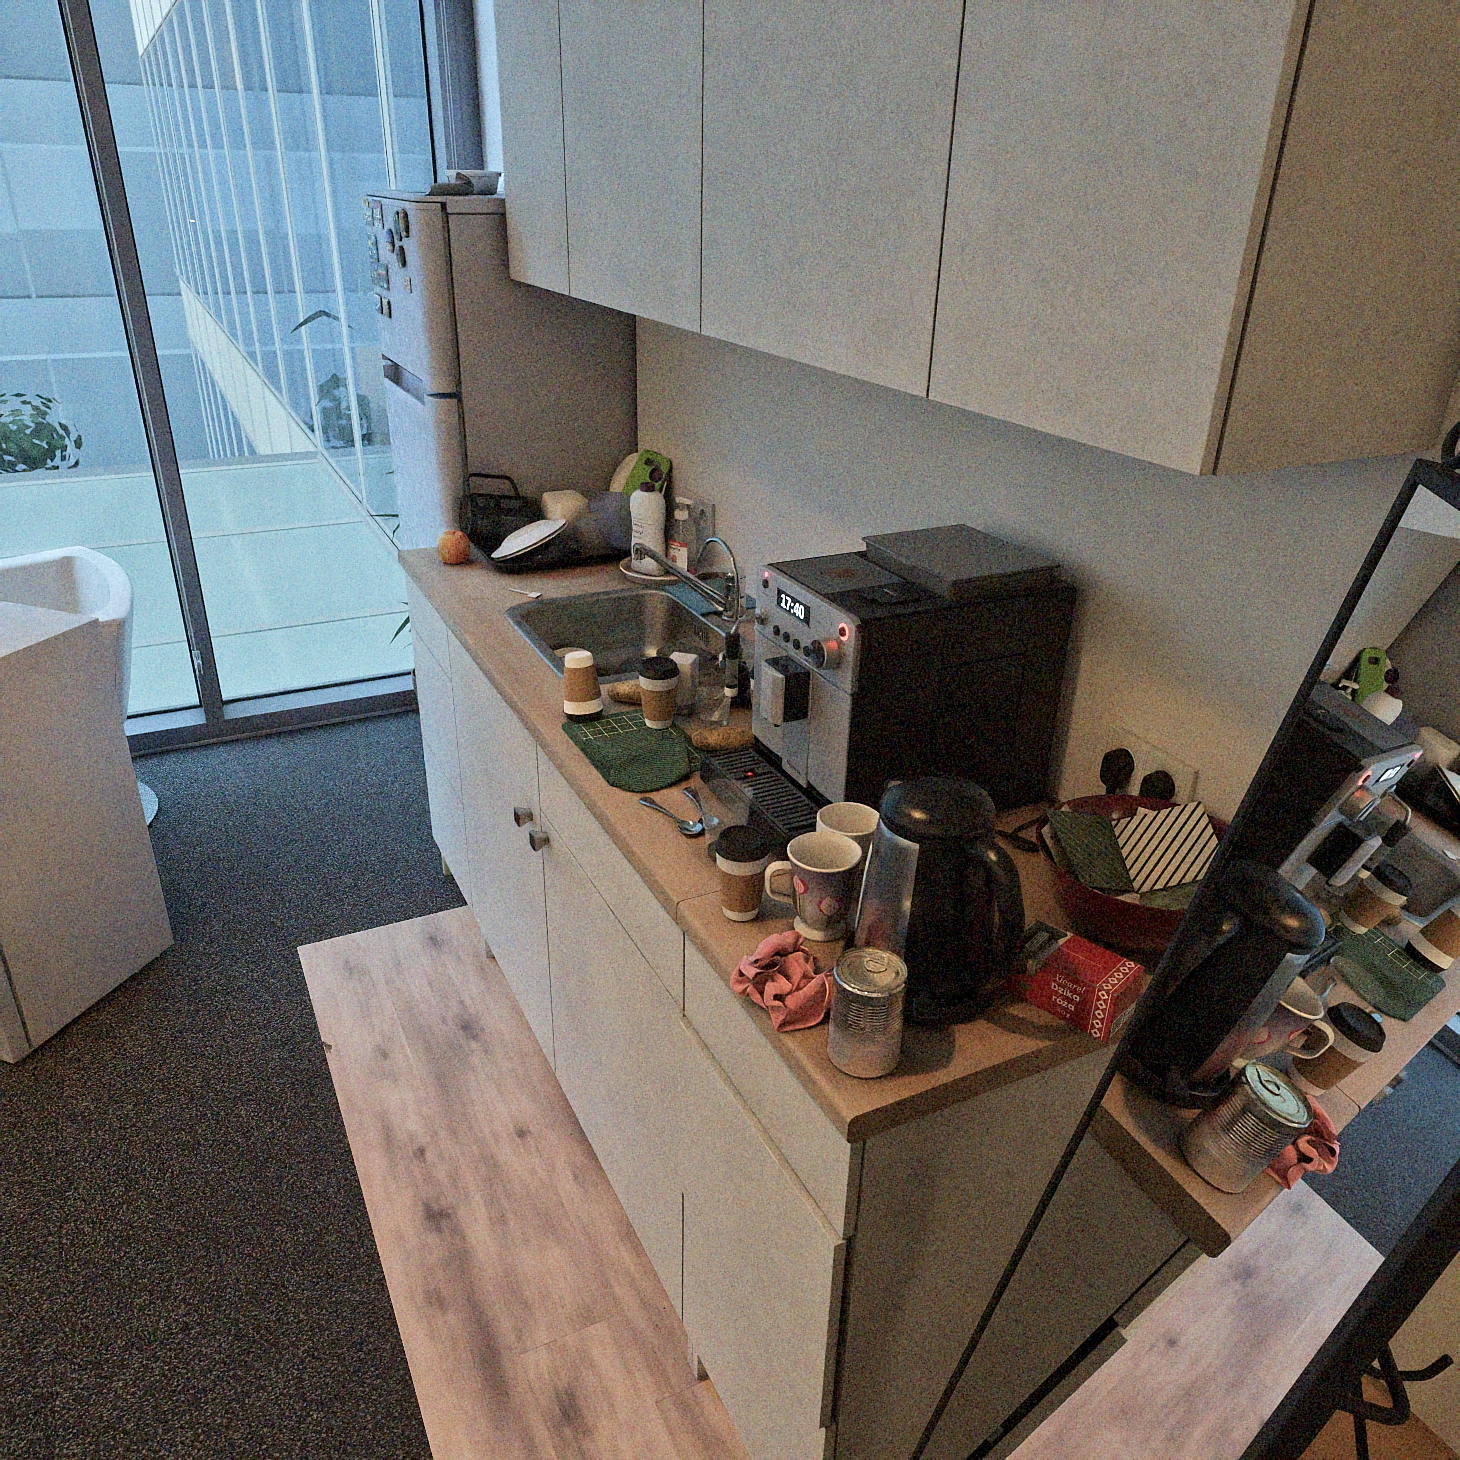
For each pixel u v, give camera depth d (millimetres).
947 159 1205
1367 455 1073
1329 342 992
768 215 1545
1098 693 1587
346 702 3966
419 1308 1948
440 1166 2223
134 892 2666
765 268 1577
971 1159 1249
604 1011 1868
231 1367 1848
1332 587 1240
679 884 1477
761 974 1249
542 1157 2248
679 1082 1562
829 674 1478
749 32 1506
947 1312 1354
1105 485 1506
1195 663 1426
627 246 1978
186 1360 1858
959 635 1484
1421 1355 1316
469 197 2512
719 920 1408
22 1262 2017
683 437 2650
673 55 1705
